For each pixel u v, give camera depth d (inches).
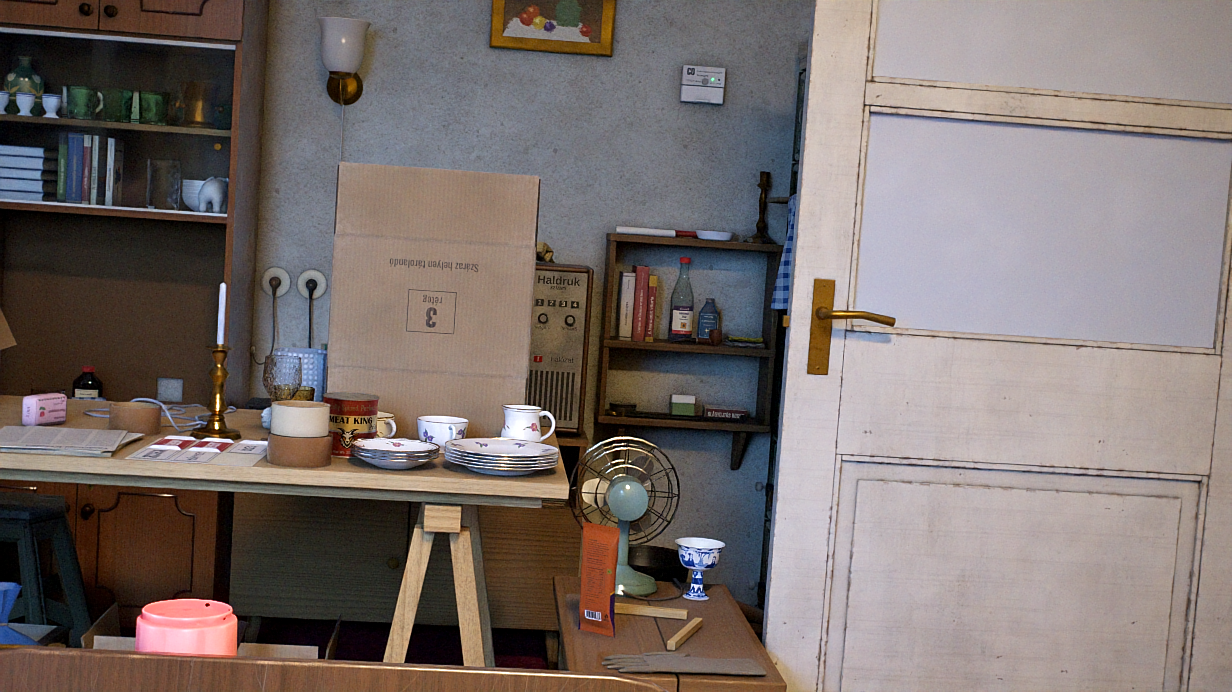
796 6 180.62
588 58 179.30
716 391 183.72
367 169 115.58
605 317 175.78
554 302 164.19
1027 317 115.81
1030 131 114.64
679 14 179.67
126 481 102.98
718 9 179.96
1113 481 117.14
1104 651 117.93
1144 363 116.08
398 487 102.50
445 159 179.02
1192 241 116.29
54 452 101.20
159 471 101.22
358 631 178.69
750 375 183.87
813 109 112.56
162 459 102.00
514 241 116.85
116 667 41.39
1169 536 117.56
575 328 164.86
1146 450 116.66
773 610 115.48
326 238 178.74
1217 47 115.19
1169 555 117.69
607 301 175.59
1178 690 118.94
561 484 103.35
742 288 182.93
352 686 41.88
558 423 165.59
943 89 113.18
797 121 177.27
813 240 113.37
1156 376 116.24
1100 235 115.71
